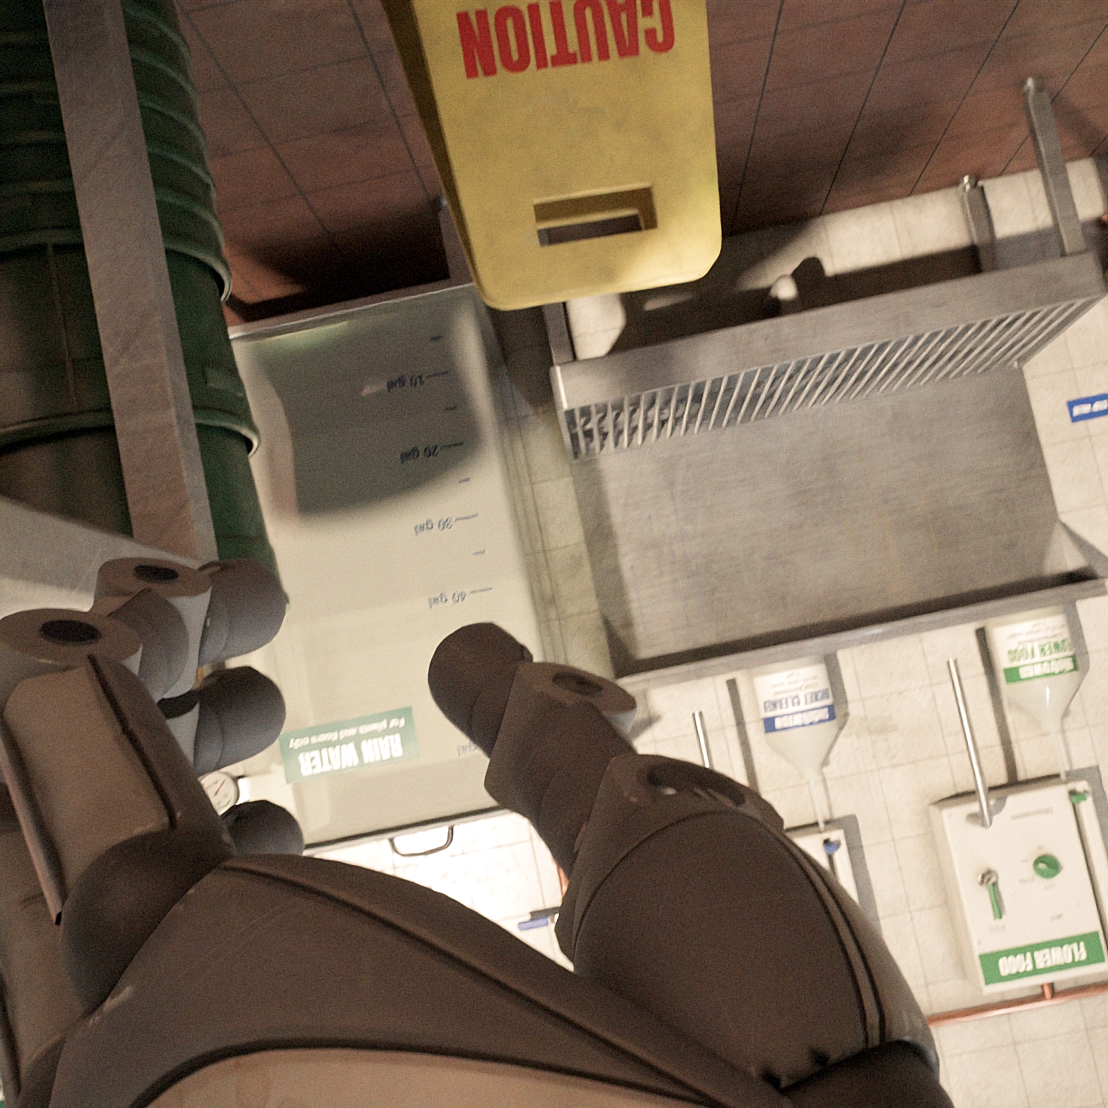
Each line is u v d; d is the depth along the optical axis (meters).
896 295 2.346
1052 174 2.375
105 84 0.846
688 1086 0.100
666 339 2.904
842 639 2.646
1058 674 2.630
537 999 0.106
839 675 2.815
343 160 2.159
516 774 0.179
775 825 0.154
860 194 2.827
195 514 0.819
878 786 2.788
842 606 2.822
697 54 1.079
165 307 0.847
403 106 2.018
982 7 2.085
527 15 1.052
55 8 0.852
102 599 0.180
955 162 2.752
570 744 0.172
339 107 1.980
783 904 0.116
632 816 0.145
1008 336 2.596
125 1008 0.111
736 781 0.164
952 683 2.531
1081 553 2.716
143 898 0.116
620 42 1.067
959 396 2.853
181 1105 0.105
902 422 2.854
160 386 0.824
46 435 0.932
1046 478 2.826
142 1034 0.109
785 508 2.849
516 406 2.906
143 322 0.829
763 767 2.804
